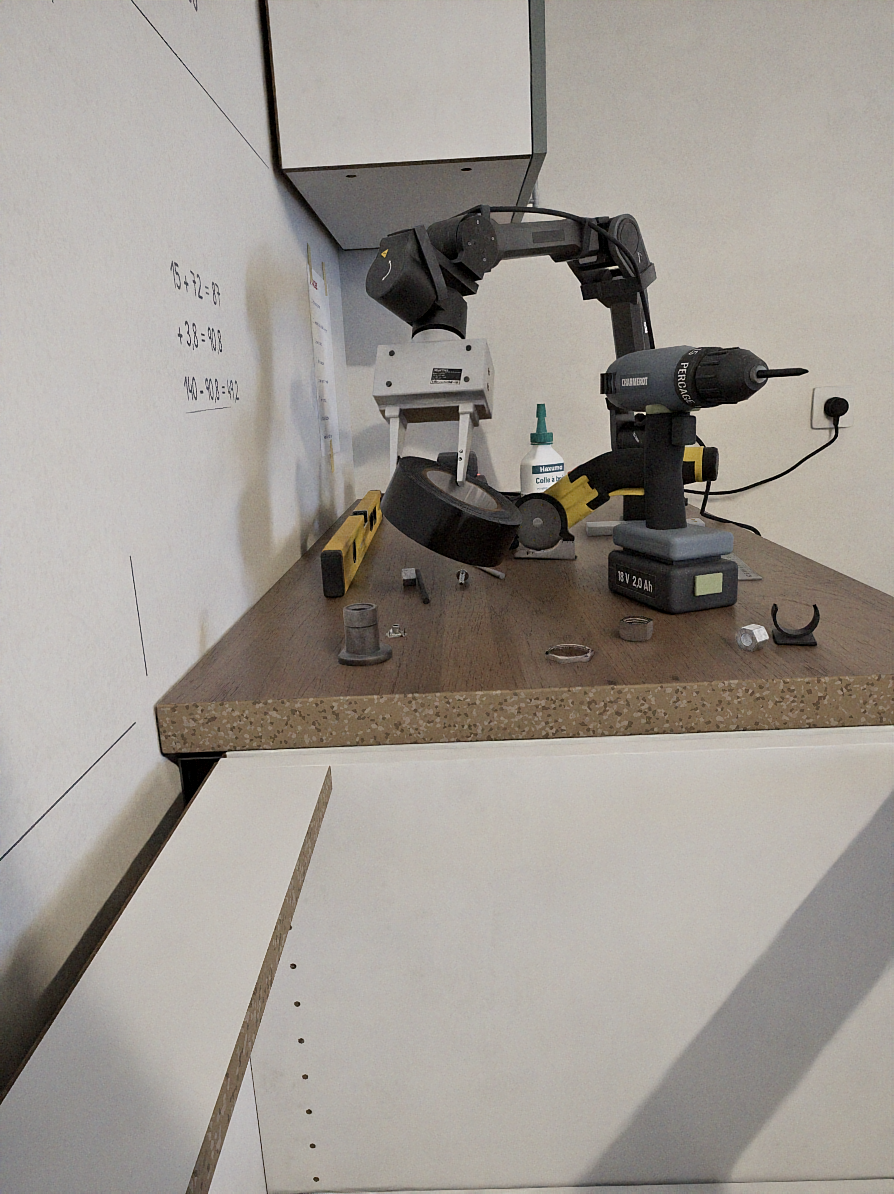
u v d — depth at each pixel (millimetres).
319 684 603
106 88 547
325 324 1435
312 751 584
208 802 509
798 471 1736
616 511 1385
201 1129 281
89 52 523
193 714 579
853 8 1535
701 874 569
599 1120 621
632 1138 624
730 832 561
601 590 843
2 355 407
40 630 432
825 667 585
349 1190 640
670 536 735
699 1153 627
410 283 839
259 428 929
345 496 1602
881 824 558
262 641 721
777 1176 631
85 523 489
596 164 1604
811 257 1637
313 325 1311
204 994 344
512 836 564
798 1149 624
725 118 1582
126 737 534
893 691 567
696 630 689
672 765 549
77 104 503
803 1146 624
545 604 799
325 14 1005
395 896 577
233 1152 564
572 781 553
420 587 878
